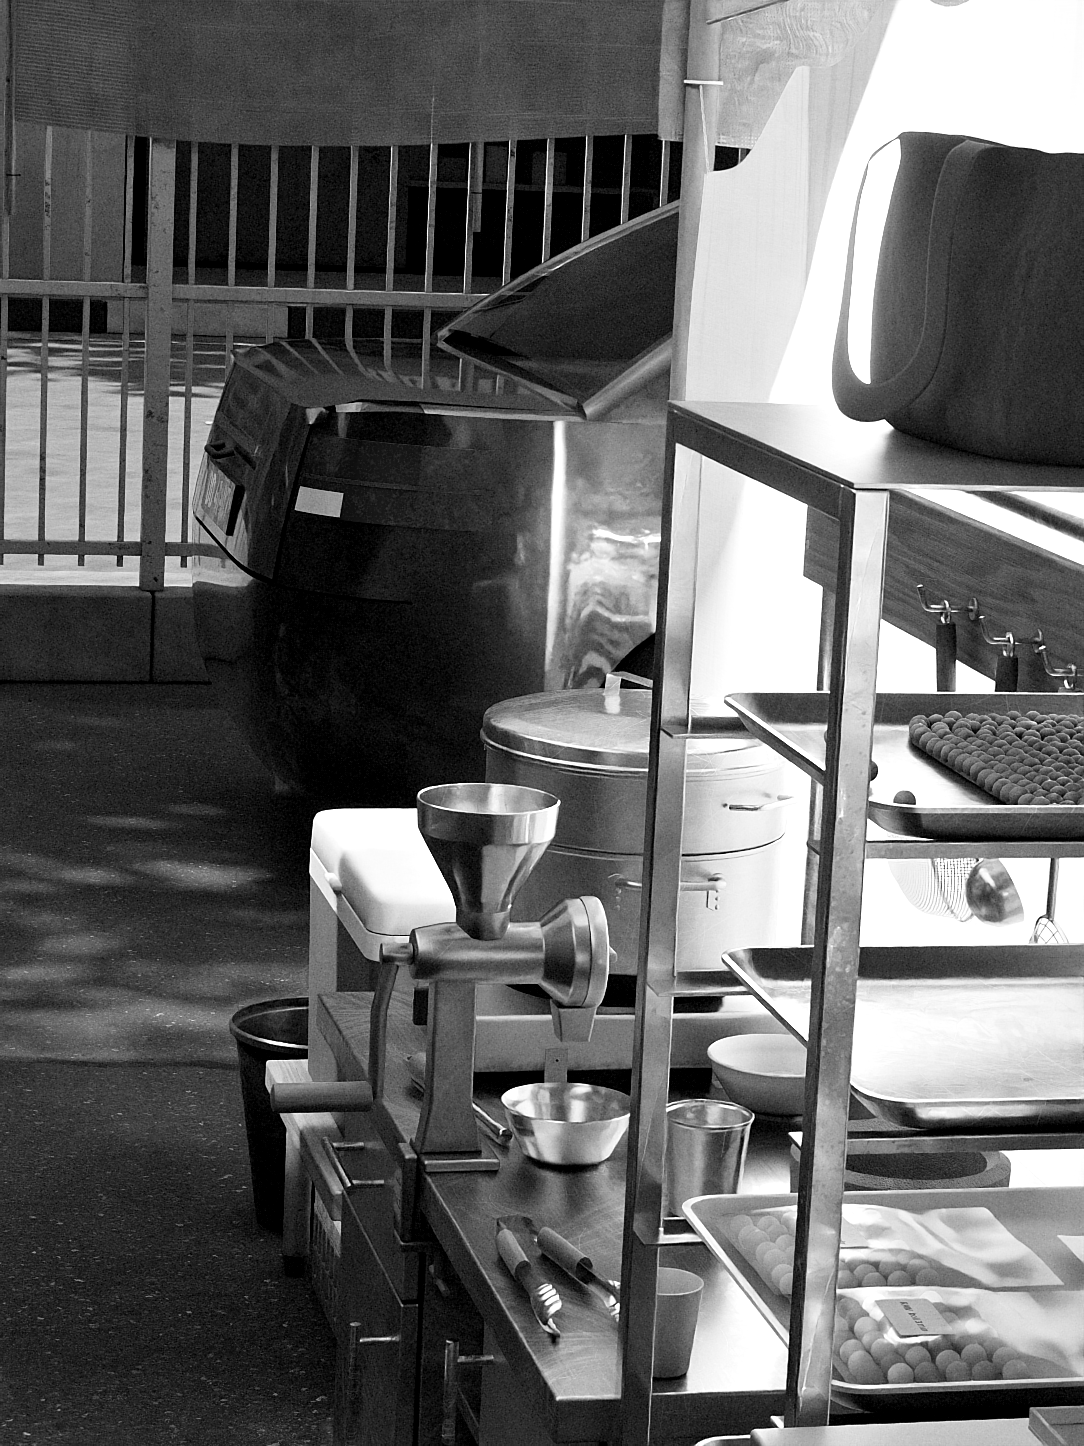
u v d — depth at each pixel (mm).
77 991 6458
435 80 9280
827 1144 2347
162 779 8264
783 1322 2609
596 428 6769
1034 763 2565
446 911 4487
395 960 3412
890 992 2762
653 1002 2777
